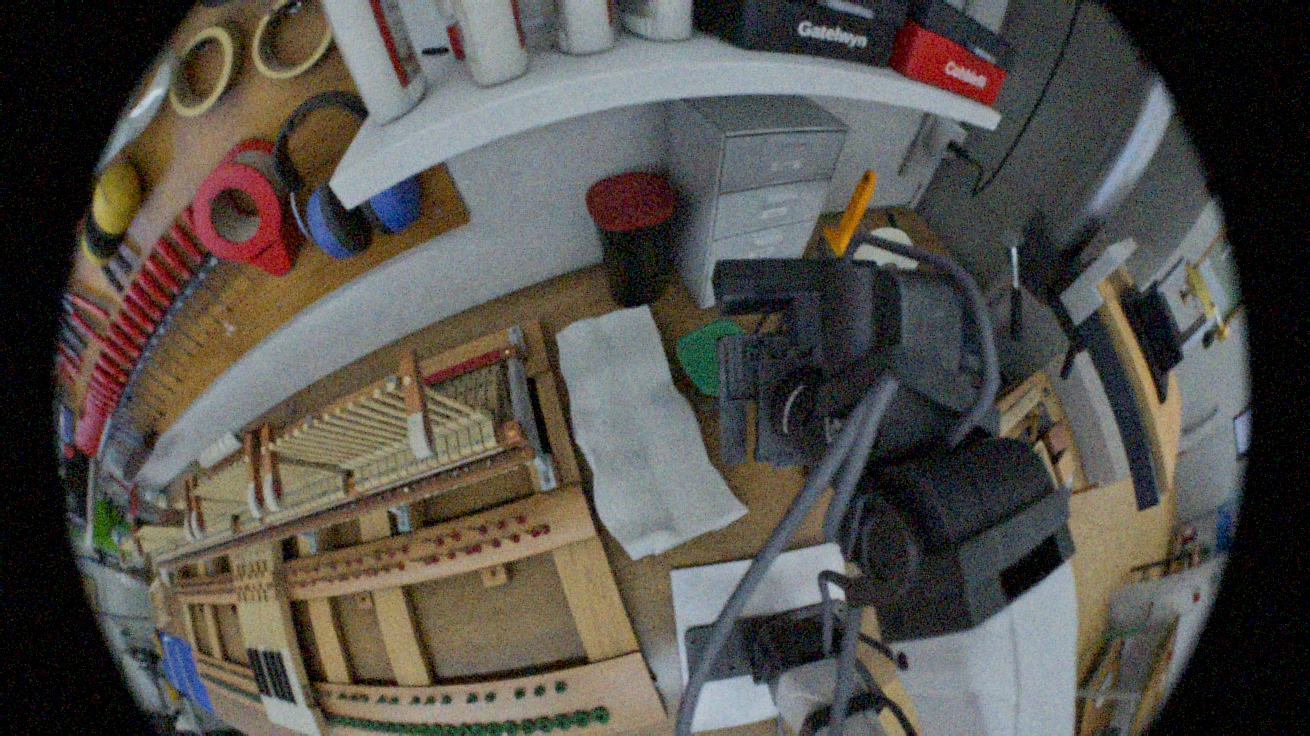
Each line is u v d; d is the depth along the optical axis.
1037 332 0.464
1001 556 0.067
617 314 0.491
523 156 0.374
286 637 0.289
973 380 0.430
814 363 0.244
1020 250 0.272
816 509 0.429
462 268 0.492
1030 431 0.393
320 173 0.243
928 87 0.146
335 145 0.228
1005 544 0.069
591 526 0.399
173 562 0.236
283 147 0.165
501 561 0.385
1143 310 0.113
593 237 0.540
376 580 0.365
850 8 0.101
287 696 0.230
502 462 0.342
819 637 0.244
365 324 0.490
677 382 0.501
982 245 0.538
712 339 0.429
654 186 0.414
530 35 0.172
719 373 0.266
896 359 0.108
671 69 0.125
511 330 0.478
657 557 0.415
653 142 0.417
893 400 0.122
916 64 0.132
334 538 0.410
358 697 0.296
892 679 0.327
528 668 0.359
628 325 0.482
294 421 0.493
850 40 0.128
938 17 0.092
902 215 0.648
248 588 0.301
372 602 0.365
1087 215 0.160
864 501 0.116
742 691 0.335
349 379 0.522
